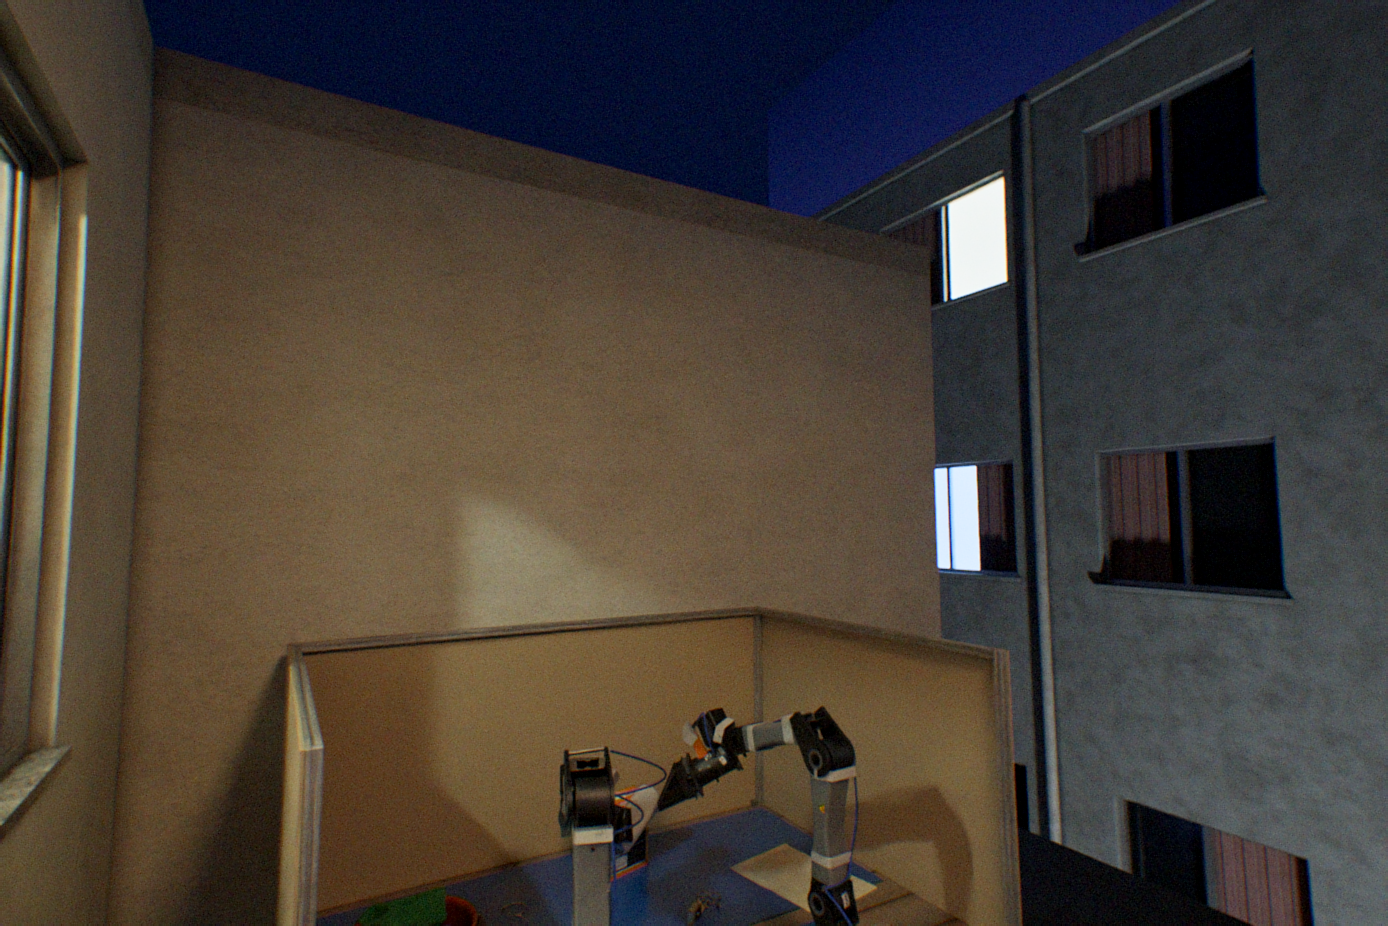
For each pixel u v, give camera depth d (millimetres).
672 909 1672
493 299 2060
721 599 2366
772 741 1513
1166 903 3270
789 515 2526
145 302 1666
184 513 1674
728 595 2380
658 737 2140
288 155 1830
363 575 1846
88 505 1212
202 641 1674
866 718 1902
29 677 1062
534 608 2057
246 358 1754
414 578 1906
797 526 2540
